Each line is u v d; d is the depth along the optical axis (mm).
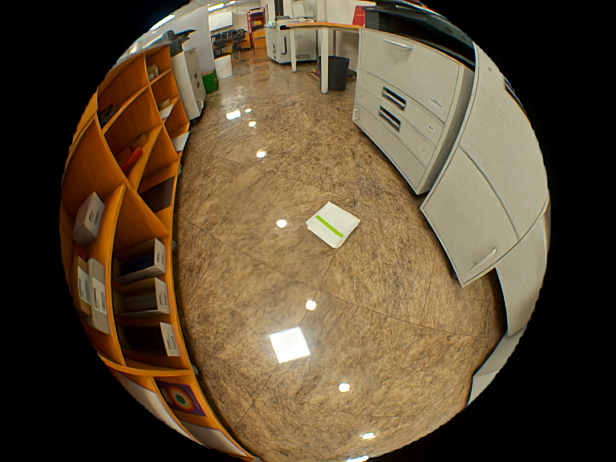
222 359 513
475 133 333
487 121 264
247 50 4171
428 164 636
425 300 599
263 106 1364
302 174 933
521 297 261
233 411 384
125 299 491
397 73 550
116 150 626
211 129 1237
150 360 384
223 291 653
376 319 586
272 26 1544
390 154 856
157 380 334
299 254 726
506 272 405
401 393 405
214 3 1545
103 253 270
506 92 108
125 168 497
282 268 699
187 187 933
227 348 539
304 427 356
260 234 773
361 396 428
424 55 362
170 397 300
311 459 189
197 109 1206
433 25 207
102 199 376
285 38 1752
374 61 627
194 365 483
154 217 578
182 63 802
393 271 673
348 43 1541
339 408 406
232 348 540
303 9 1329
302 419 382
